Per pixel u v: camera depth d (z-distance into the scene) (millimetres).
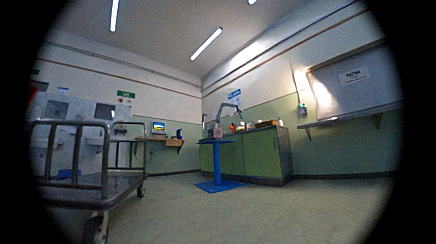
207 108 3814
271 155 1624
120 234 580
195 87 4092
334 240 422
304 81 1821
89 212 757
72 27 1753
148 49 2844
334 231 482
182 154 3289
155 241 568
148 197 1303
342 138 1348
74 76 1918
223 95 3327
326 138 1507
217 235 646
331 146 1443
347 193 865
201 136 3837
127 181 895
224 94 3301
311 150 1644
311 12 1713
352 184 1021
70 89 1848
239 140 2062
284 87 2086
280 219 743
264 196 1236
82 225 572
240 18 2226
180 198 1322
